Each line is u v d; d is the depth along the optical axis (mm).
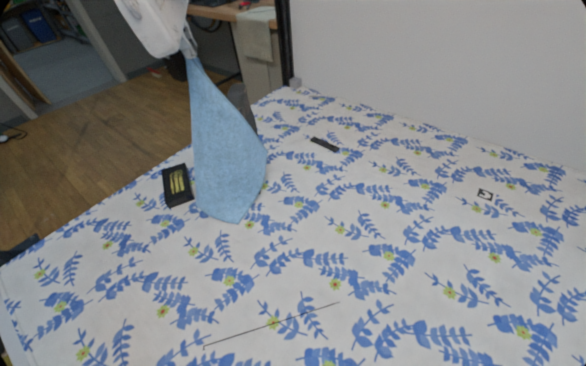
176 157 755
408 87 764
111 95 2718
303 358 390
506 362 372
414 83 745
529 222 534
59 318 452
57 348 418
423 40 660
